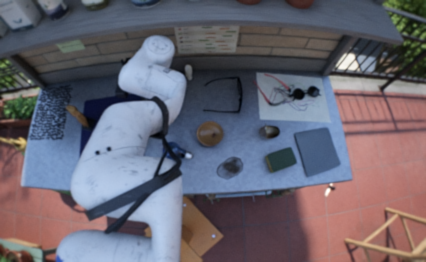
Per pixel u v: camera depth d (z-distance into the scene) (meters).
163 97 0.437
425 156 1.590
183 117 0.794
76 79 0.850
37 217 1.411
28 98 1.473
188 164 0.736
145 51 0.434
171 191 0.238
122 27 0.413
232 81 0.847
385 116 1.736
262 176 0.721
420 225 1.360
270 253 1.366
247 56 0.794
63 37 0.410
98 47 0.705
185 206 1.475
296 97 0.802
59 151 0.745
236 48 0.767
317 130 0.774
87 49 0.704
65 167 0.724
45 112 0.804
